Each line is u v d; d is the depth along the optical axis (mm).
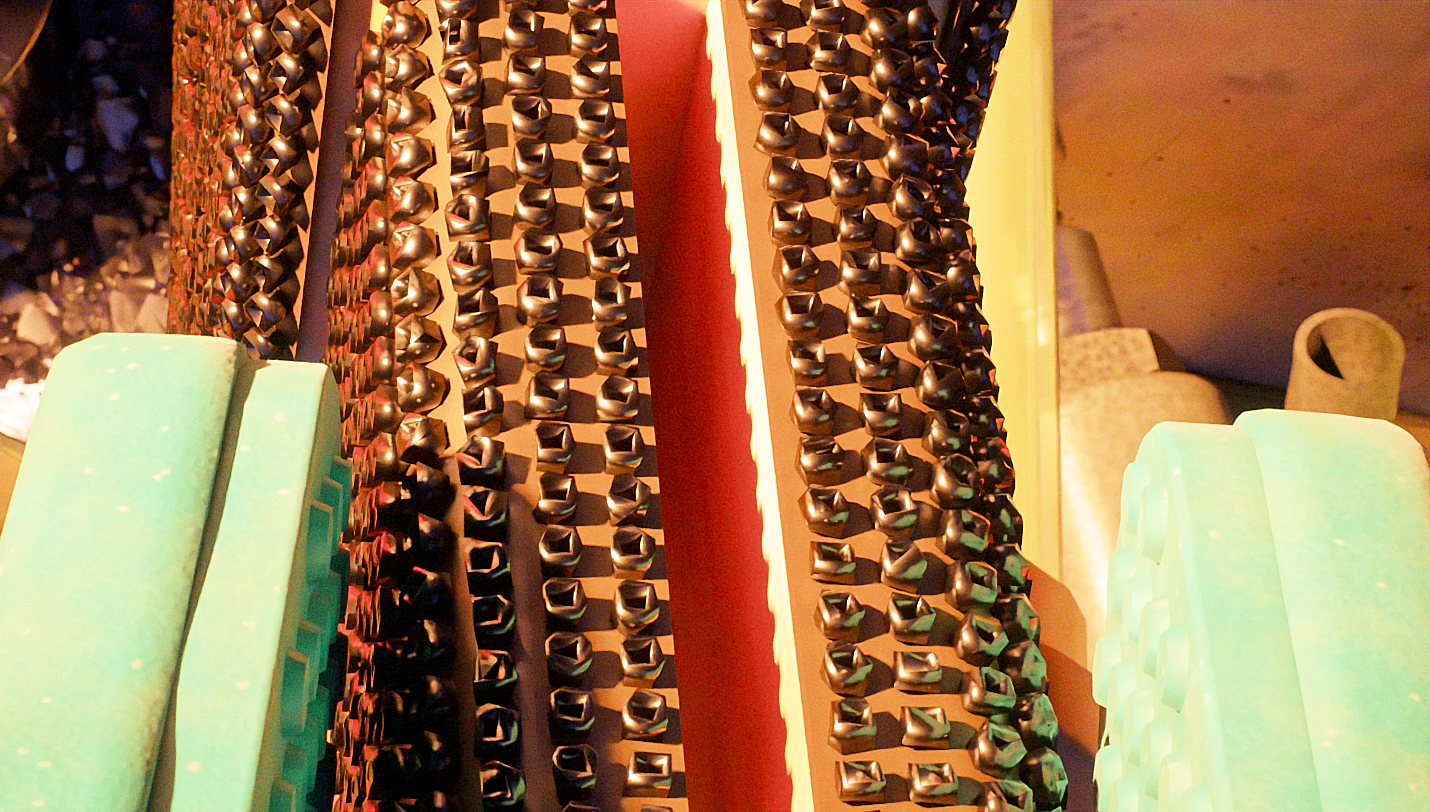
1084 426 643
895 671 145
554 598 145
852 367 155
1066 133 702
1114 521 637
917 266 161
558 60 164
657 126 178
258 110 179
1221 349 796
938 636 147
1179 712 133
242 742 122
